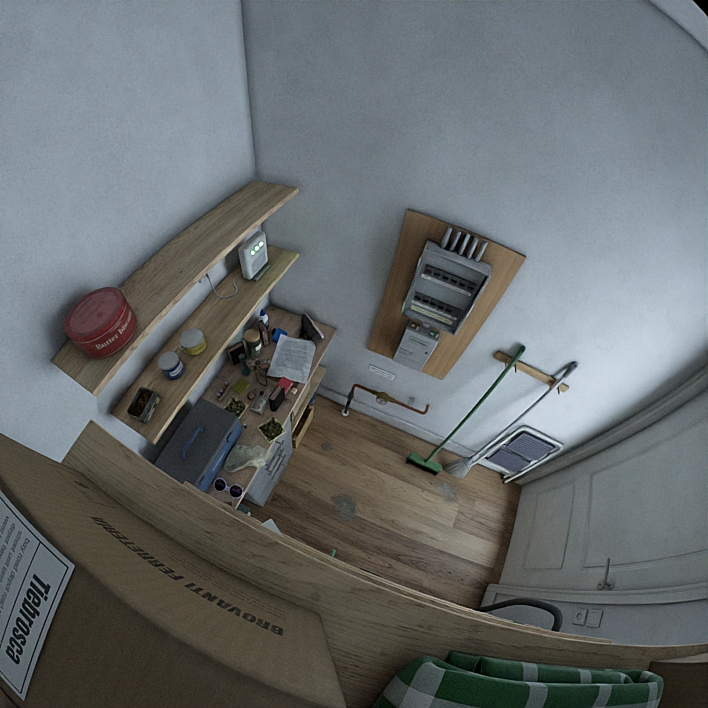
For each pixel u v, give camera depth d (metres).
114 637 0.078
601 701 0.073
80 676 0.066
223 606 0.142
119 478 0.284
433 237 0.983
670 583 0.412
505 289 0.980
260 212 0.948
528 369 1.202
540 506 1.621
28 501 0.111
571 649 0.161
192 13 0.411
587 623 0.686
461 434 1.958
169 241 0.880
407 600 0.222
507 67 0.404
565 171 0.543
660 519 0.624
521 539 1.646
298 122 0.843
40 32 0.189
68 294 0.627
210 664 0.076
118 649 0.075
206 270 0.802
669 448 0.710
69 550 0.098
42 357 0.618
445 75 0.516
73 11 0.202
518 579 1.436
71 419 0.778
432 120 0.653
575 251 0.707
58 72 0.292
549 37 0.259
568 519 1.280
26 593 0.080
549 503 1.537
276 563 0.245
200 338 1.030
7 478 0.115
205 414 1.266
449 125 0.640
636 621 0.451
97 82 0.381
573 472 1.419
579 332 0.913
